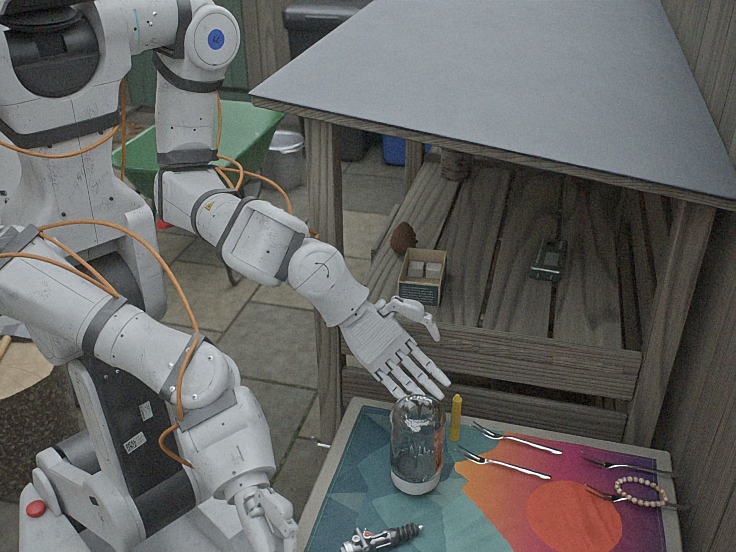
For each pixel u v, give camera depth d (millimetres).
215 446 844
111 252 1174
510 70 1216
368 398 1282
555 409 1184
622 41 1500
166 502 1317
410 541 923
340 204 1123
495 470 1027
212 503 1571
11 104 895
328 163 1058
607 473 1020
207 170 1184
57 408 2052
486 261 1382
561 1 1785
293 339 2721
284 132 3953
